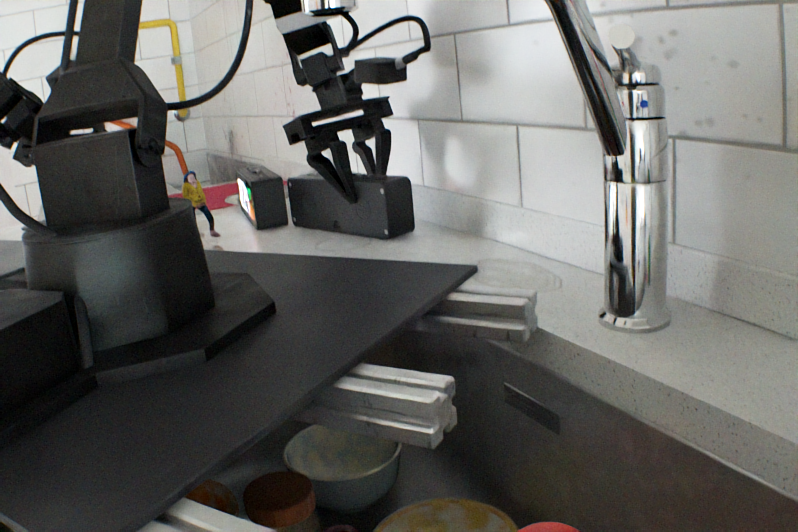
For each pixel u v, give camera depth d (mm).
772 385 360
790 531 307
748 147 420
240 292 490
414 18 726
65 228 422
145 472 279
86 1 430
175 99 1905
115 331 404
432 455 681
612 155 430
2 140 680
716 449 353
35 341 341
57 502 258
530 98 623
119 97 407
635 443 415
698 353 415
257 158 1503
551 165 621
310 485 477
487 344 558
